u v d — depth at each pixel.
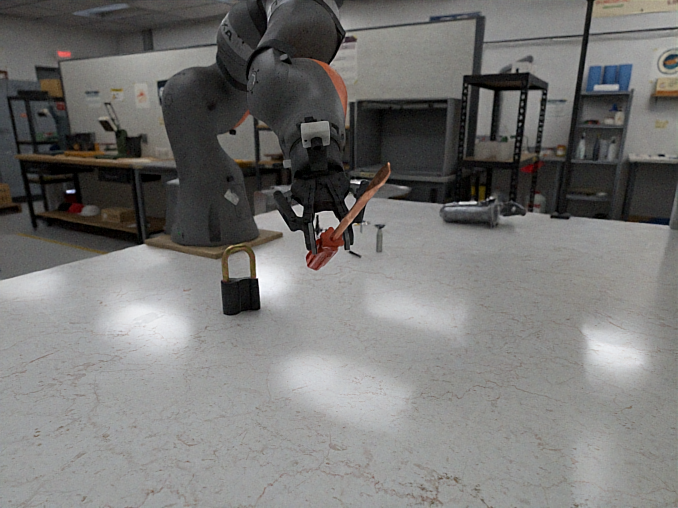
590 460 0.463
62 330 0.747
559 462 0.461
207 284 0.958
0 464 0.456
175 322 0.778
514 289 0.934
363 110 3.122
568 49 4.970
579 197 4.897
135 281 0.975
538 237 1.352
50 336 0.726
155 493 0.421
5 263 4.108
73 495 0.419
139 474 0.444
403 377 0.613
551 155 5.216
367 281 0.978
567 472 0.448
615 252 1.199
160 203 5.053
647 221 4.659
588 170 5.159
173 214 1.286
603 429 0.510
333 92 0.705
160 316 0.801
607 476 0.443
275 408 0.546
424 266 1.080
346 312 0.820
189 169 1.164
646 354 0.675
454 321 0.784
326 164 0.618
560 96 5.116
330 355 0.670
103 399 0.563
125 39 8.281
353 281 0.978
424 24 3.202
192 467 0.453
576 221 1.569
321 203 0.620
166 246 1.213
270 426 0.514
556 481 0.436
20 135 6.852
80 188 5.733
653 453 0.473
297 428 0.511
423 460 0.463
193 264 1.091
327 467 0.453
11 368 0.632
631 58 4.718
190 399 0.563
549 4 4.954
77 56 7.764
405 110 3.275
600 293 0.913
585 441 0.491
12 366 0.638
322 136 0.588
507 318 0.796
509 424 0.518
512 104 5.379
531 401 0.561
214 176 1.172
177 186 1.260
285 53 0.701
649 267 1.076
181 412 0.538
